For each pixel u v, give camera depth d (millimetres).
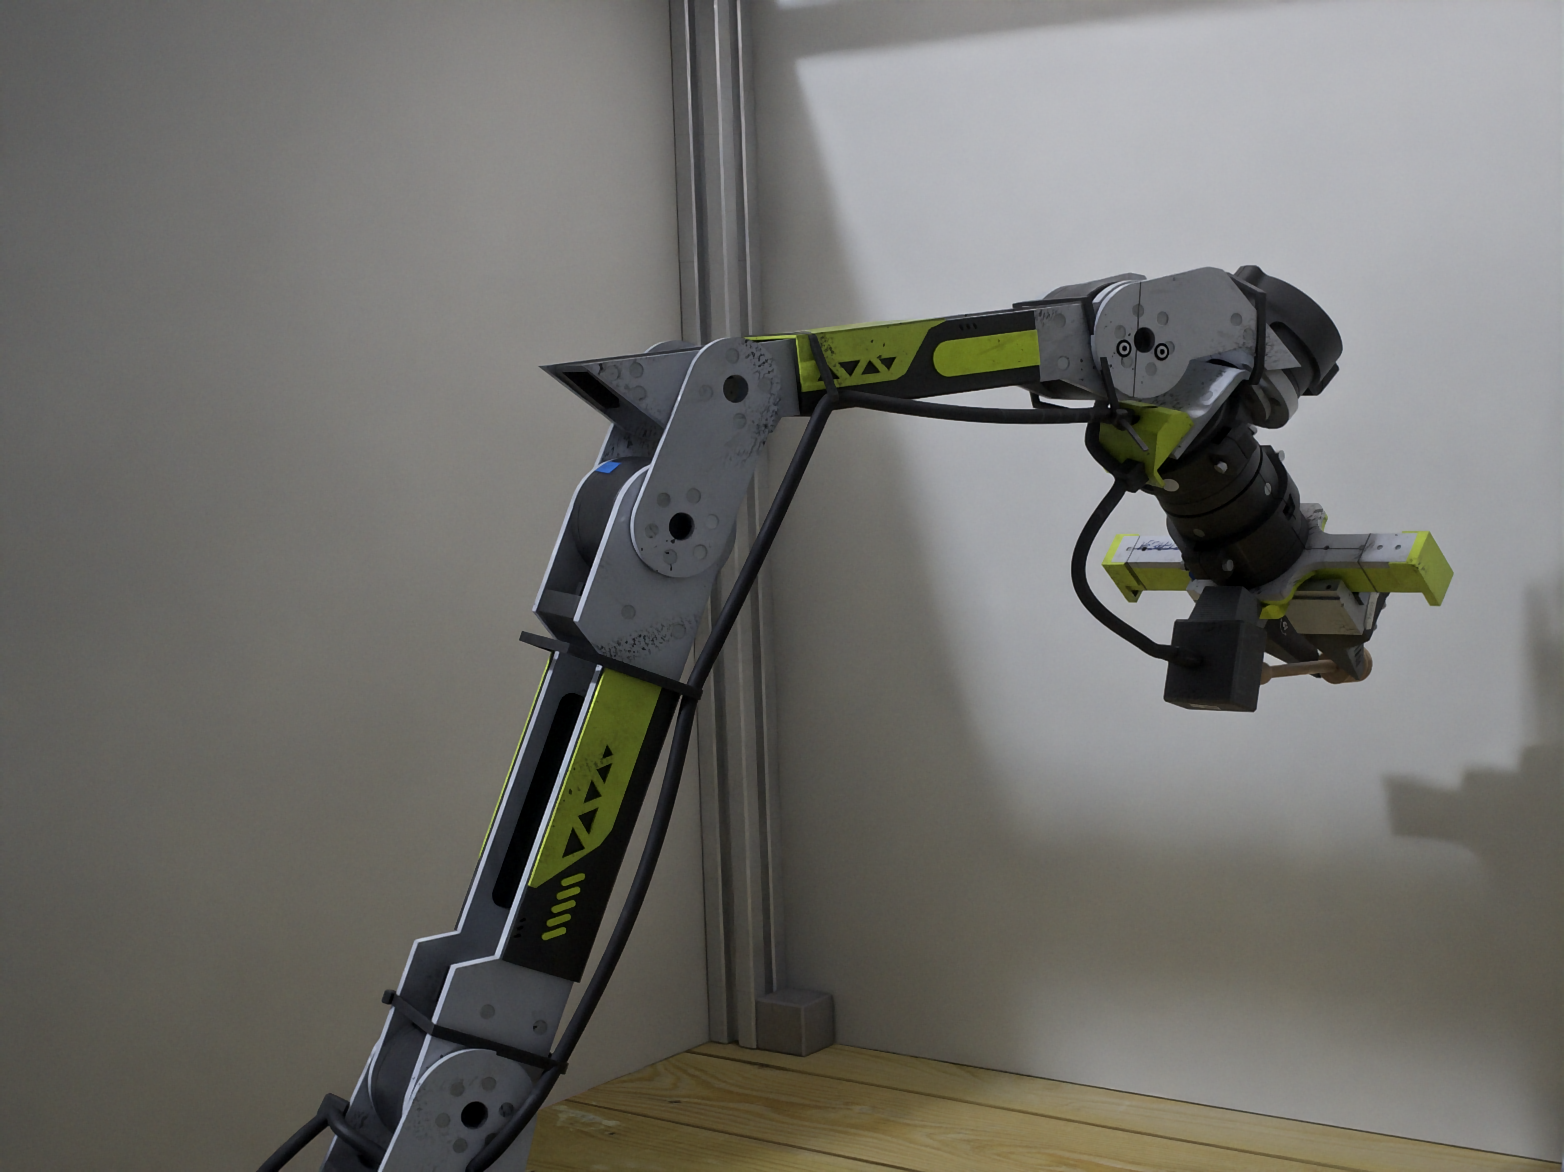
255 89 1331
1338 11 1379
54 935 1239
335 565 1389
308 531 1372
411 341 1433
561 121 1533
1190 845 1488
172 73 1284
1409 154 1362
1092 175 1484
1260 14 1408
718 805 1657
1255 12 1409
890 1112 1510
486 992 1017
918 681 1596
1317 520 1217
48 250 1224
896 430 1587
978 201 1534
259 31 1332
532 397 1519
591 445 1565
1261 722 1451
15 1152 1222
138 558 1276
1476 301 1348
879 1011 1641
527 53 1506
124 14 1258
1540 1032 1366
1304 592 1206
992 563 1553
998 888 1574
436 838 1461
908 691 1601
